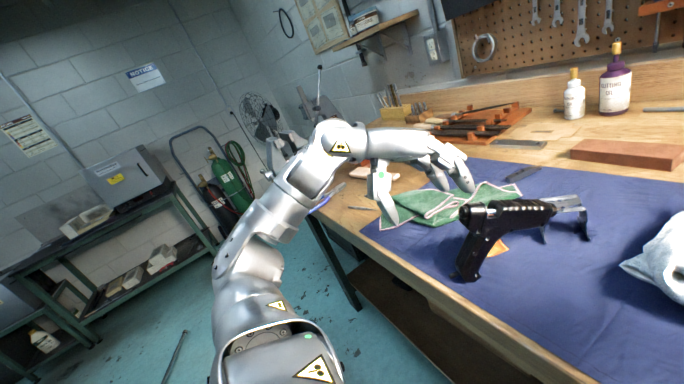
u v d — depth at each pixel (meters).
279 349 0.180
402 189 0.752
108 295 2.444
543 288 0.375
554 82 0.811
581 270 0.377
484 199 0.568
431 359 1.024
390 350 1.346
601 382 0.273
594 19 0.669
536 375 0.338
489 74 0.982
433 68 1.157
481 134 0.803
